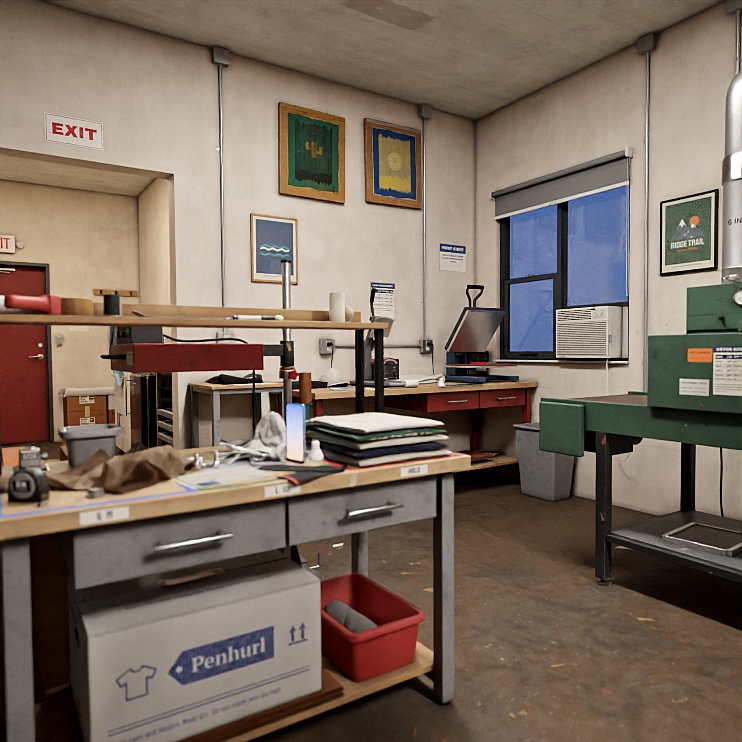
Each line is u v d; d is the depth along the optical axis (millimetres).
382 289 4516
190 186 3713
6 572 1124
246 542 1384
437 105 4668
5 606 1125
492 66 4032
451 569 1731
